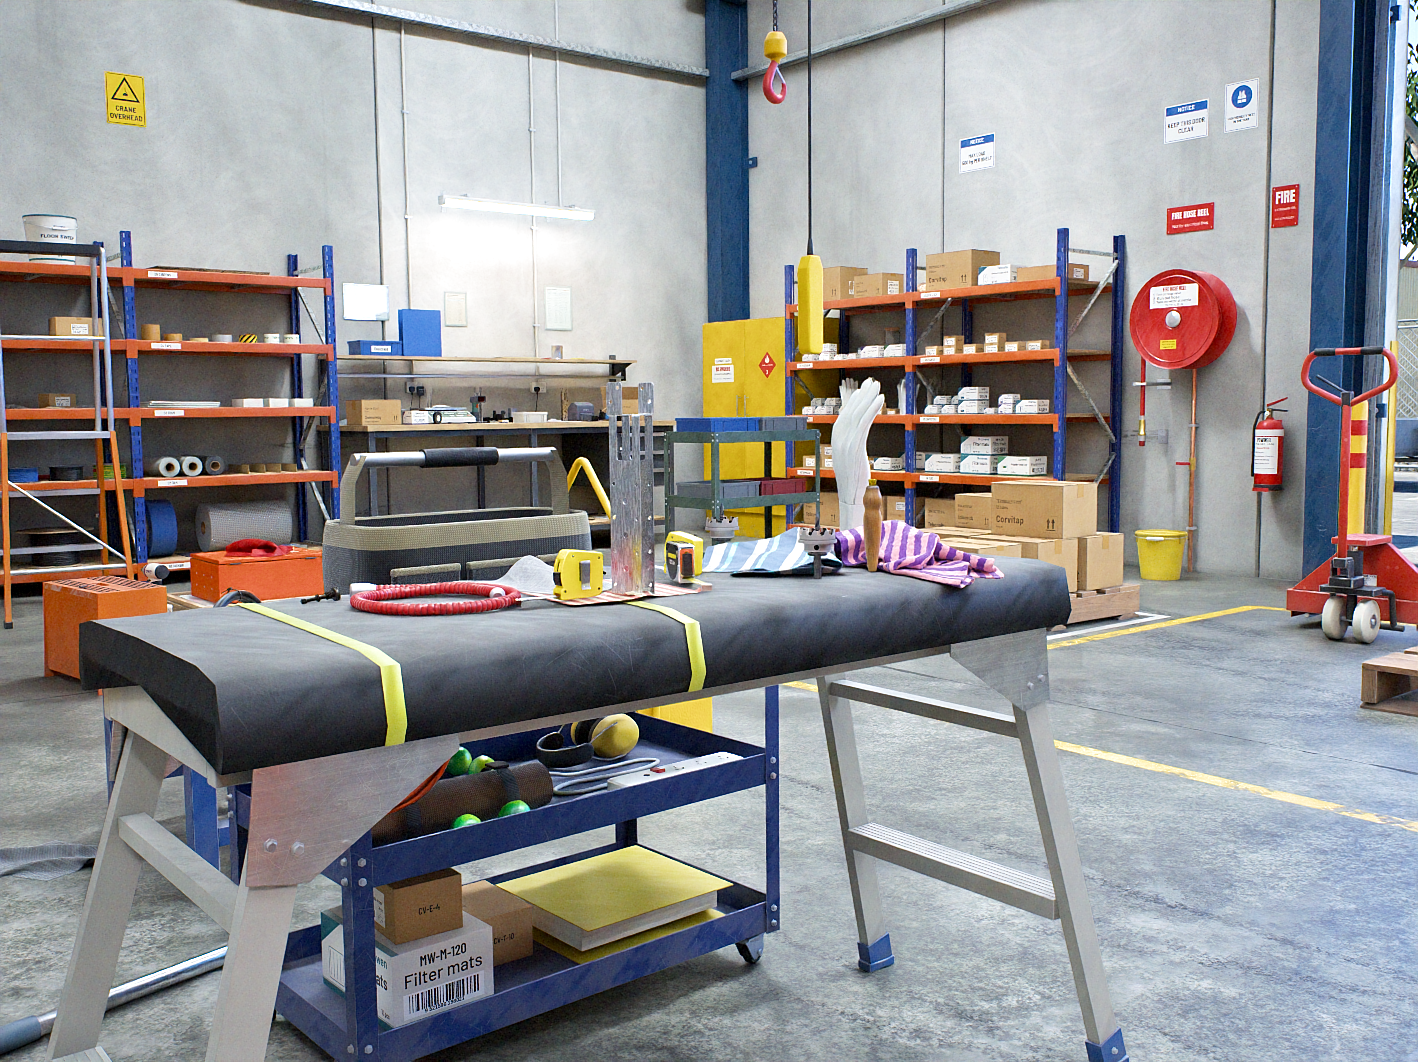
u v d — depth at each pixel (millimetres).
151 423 8066
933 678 4790
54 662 4943
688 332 10600
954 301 8986
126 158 7878
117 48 7807
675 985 2262
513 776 2047
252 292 8352
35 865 2851
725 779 2222
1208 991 2218
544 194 9686
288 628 1364
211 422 8292
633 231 10202
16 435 6214
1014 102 8550
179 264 8108
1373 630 5393
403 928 1966
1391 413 6937
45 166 7608
